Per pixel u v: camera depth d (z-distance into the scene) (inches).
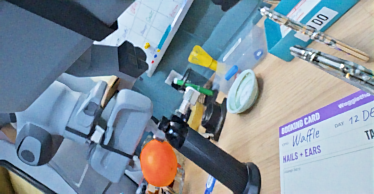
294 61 12.95
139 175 35.88
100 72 4.45
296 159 9.06
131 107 15.00
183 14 23.95
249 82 16.36
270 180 9.92
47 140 15.57
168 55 31.77
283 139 10.36
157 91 36.63
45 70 3.71
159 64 33.56
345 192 6.71
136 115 15.25
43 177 63.30
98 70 4.39
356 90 8.22
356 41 9.41
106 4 2.91
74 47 3.40
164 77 34.25
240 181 10.62
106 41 37.06
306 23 11.97
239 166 11.05
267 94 13.86
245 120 14.76
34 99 4.34
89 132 15.56
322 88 9.84
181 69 31.64
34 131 15.55
